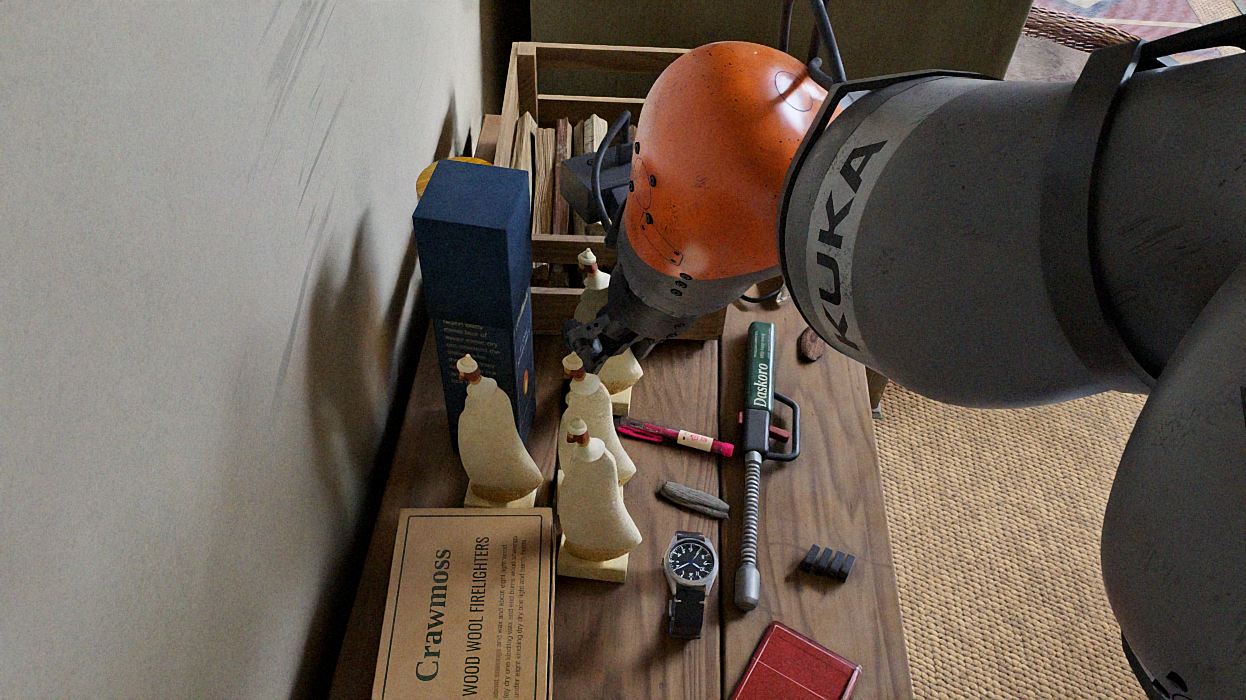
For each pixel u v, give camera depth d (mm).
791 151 516
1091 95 331
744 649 756
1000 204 341
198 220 496
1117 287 330
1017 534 1775
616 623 765
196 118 486
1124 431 1948
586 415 736
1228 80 305
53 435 386
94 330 409
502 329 732
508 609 699
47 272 374
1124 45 336
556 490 846
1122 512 255
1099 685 1591
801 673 740
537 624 692
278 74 588
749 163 509
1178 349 265
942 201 355
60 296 384
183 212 479
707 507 835
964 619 1657
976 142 354
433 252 681
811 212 411
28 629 380
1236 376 234
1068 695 1577
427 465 858
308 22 632
